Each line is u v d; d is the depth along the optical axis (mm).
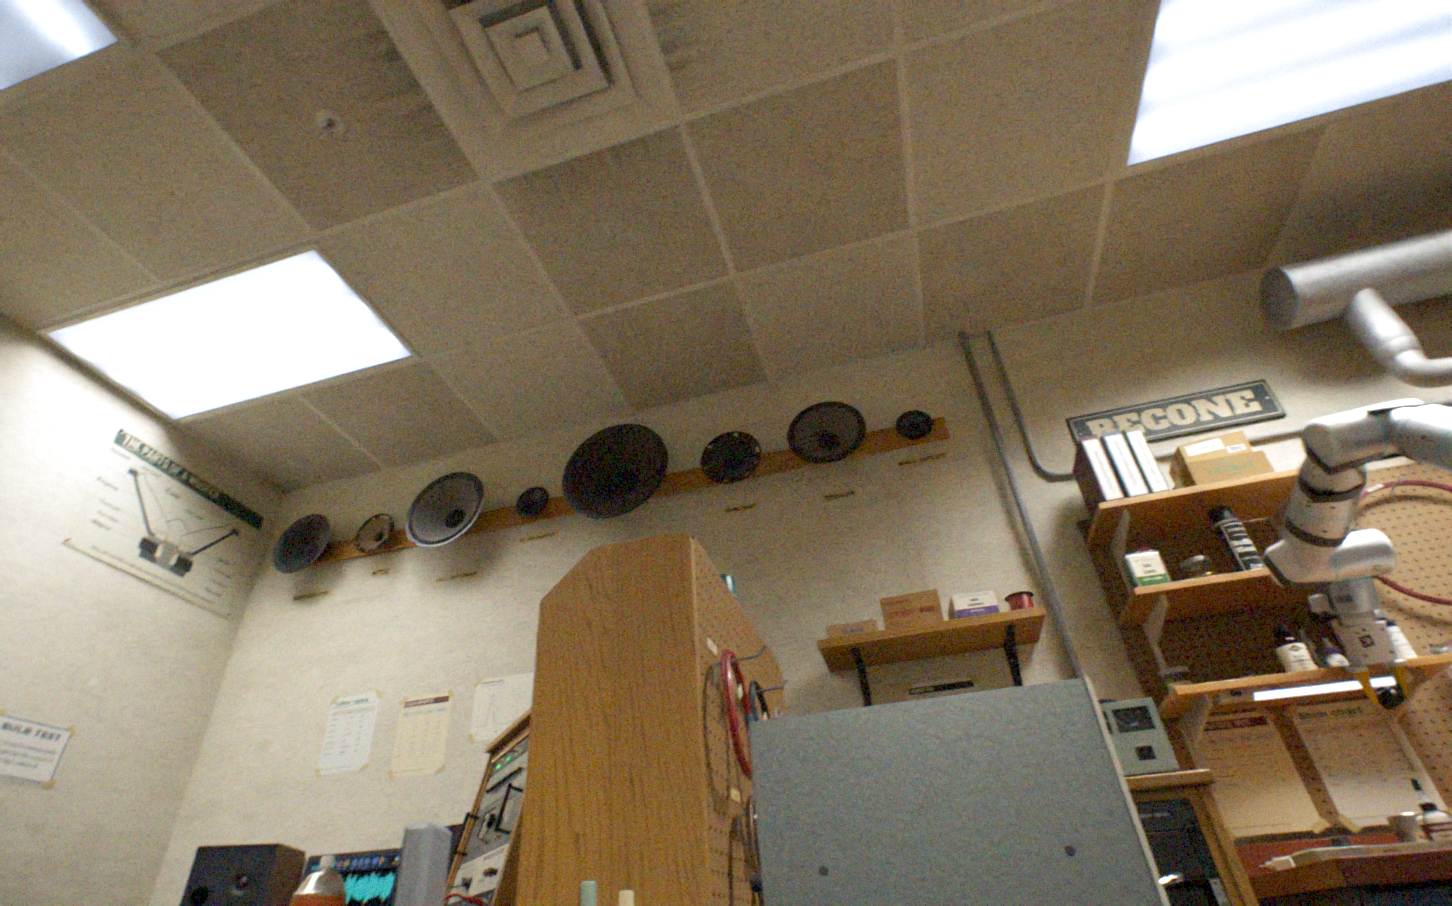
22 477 2466
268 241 2326
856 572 2471
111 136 2016
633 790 983
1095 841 513
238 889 2236
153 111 1965
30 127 1986
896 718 596
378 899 1998
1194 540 2183
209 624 3026
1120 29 1903
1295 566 1614
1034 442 2534
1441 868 1153
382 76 1915
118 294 2476
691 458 2934
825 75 1967
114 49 1819
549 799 1010
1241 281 2633
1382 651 1644
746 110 2041
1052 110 2078
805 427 2729
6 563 2370
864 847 553
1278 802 1796
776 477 2768
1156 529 2175
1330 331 2433
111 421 2801
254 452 3245
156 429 2976
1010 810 538
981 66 1966
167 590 2879
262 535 3383
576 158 2142
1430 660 1650
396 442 3234
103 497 2709
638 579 1158
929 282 2600
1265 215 2421
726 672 1069
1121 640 2117
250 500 3358
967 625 2025
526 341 2752
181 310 2537
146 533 2840
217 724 2915
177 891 2571
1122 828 513
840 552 2527
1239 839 1799
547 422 3164
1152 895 489
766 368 2939
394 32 1826
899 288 2618
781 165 2187
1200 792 1391
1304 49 1963
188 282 2436
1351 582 1661
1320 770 1805
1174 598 1940
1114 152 2199
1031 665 2153
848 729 602
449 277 2480
